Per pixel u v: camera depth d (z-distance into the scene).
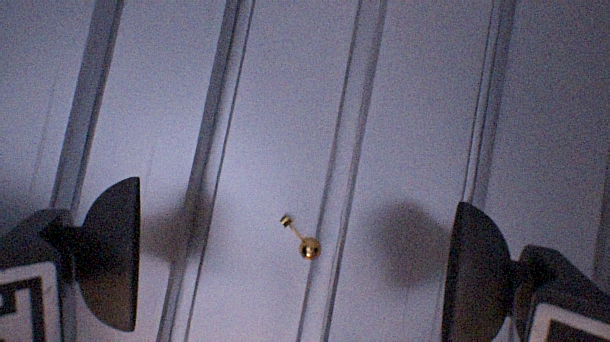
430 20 0.128
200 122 0.127
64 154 0.128
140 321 0.123
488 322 0.074
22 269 0.056
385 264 0.123
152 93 0.128
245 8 0.142
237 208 0.125
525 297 0.079
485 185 0.127
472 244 0.075
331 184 0.137
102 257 0.073
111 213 0.077
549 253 0.078
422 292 0.122
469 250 0.074
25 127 0.128
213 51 0.129
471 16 0.128
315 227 0.124
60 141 0.127
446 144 0.125
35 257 0.058
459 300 0.072
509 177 0.124
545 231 0.122
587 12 0.127
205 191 0.137
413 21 0.128
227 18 0.131
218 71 0.132
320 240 0.135
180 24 0.130
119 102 0.128
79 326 0.123
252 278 0.123
